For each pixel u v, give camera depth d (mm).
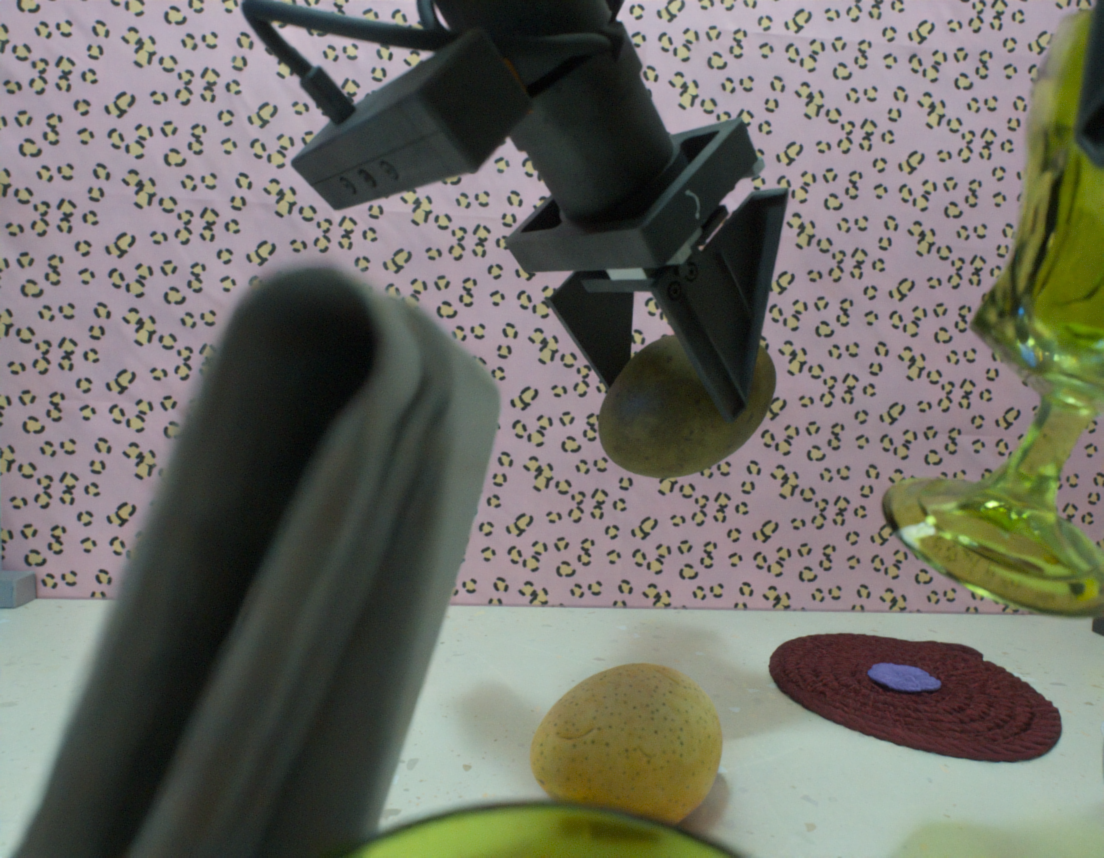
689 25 626
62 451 611
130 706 74
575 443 647
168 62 594
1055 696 501
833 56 639
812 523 671
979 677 512
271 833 96
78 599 621
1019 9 650
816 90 640
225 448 72
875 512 675
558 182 278
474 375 122
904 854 318
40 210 594
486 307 631
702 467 333
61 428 609
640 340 644
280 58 226
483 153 190
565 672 507
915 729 424
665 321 645
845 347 660
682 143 287
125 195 599
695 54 629
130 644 72
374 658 95
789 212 646
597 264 283
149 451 616
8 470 608
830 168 646
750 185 642
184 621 77
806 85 639
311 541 68
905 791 370
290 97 604
